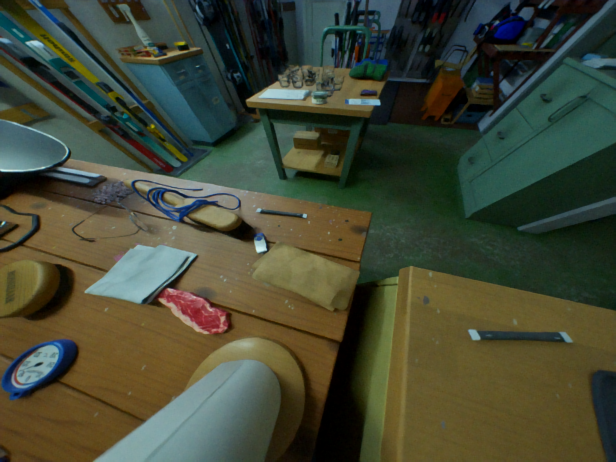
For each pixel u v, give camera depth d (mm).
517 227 1270
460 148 1926
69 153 267
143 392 180
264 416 123
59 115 1146
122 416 170
